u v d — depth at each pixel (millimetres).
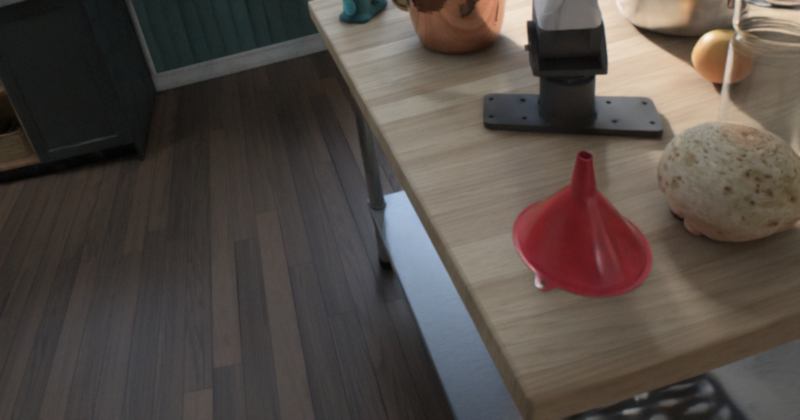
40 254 1814
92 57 2024
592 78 559
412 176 590
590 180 409
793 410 647
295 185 1818
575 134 575
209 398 1184
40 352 1420
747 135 383
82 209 2000
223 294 1463
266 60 2732
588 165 406
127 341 1391
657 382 346
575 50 560
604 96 604
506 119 620
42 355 1409
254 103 2410
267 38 2690
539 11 559
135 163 2205
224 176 1970
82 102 2100
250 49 2710
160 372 1279
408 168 605
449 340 940
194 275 1556
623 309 380
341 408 1085
